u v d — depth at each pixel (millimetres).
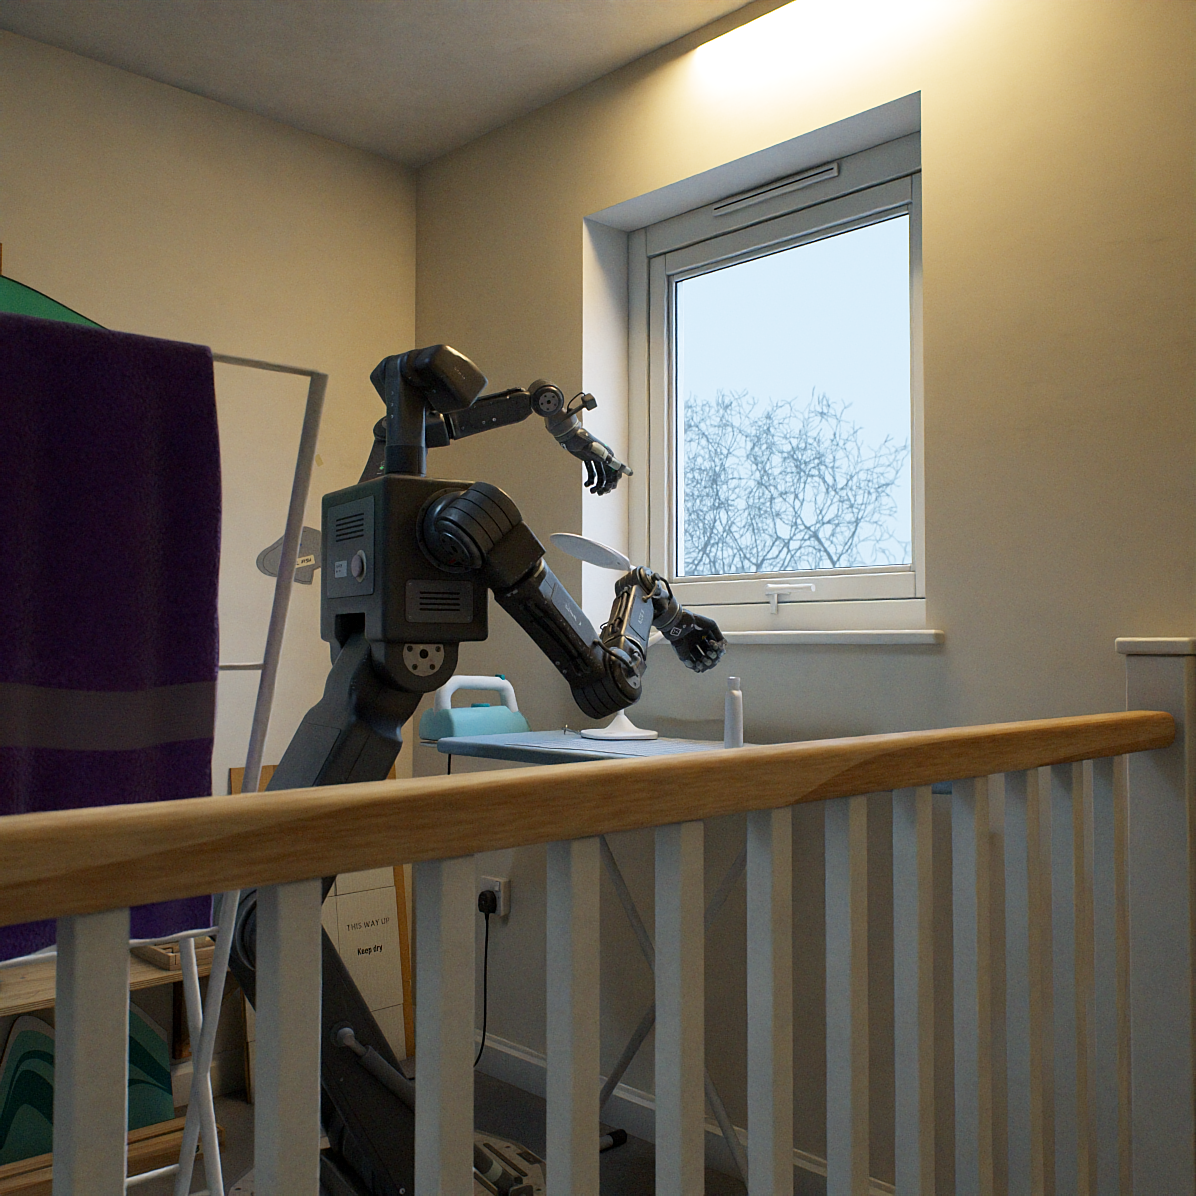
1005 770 1413
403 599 1688
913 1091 1292
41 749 785
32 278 2596
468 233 3134
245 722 2918
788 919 1134
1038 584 1982
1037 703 1979
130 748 819
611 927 2687
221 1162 2465
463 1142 862
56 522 796
